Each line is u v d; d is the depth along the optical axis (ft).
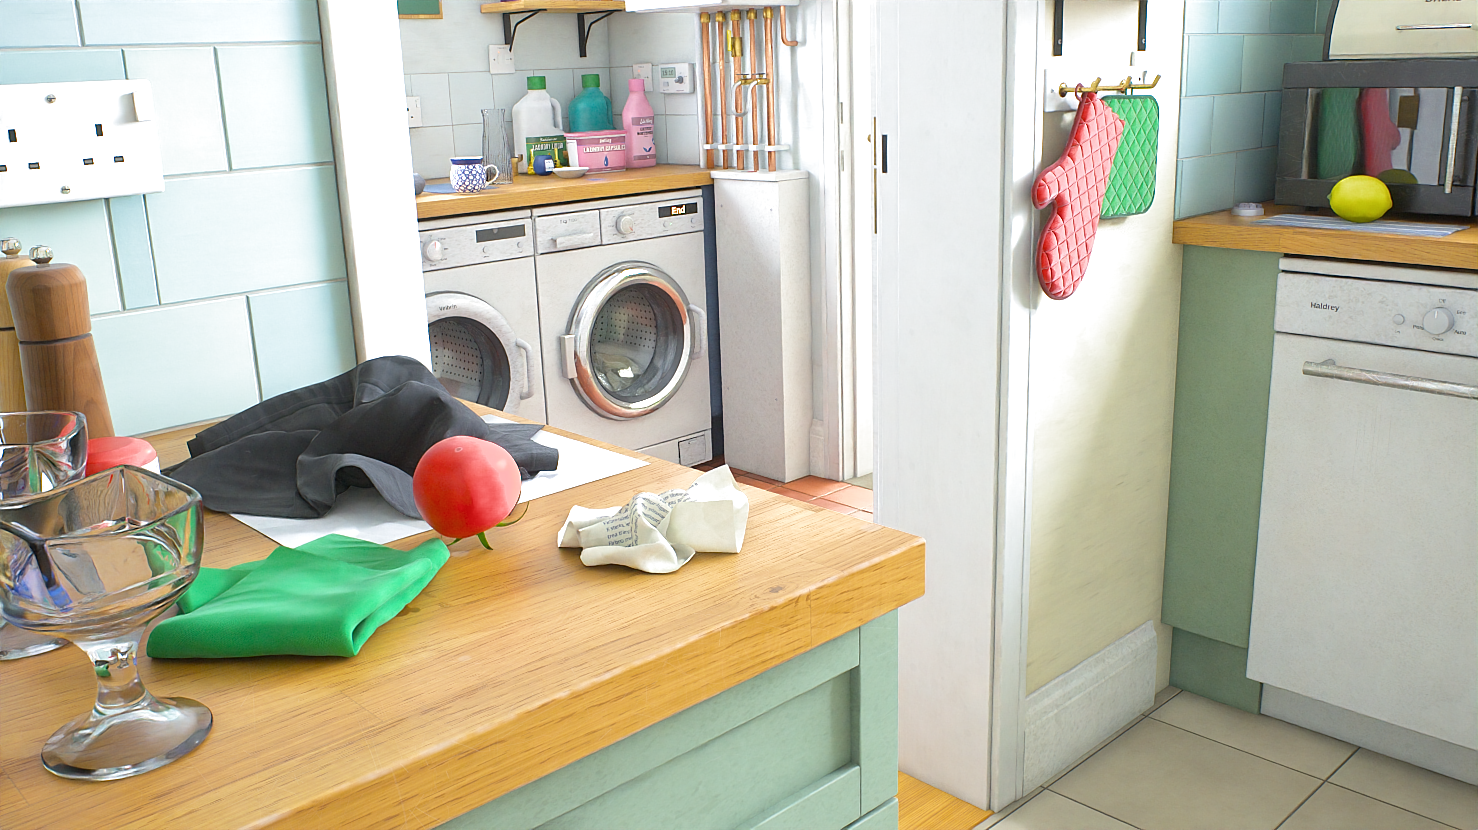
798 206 11.717
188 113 3.296
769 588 2.247
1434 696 6.574
